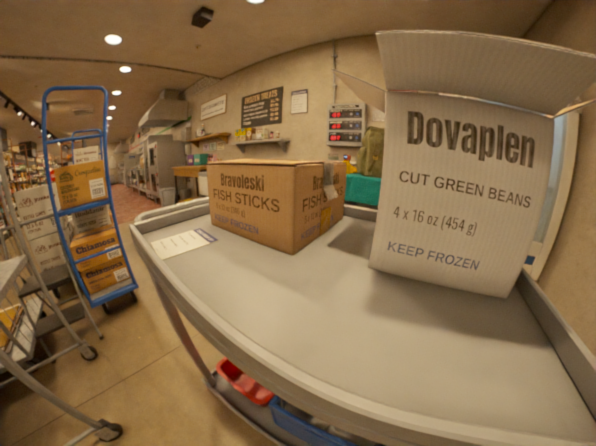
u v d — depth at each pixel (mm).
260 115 2440
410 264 231
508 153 127
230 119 2793
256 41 1665
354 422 72
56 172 520
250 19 1225
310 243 352
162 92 3166
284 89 2146
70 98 1711
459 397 69
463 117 151
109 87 2085
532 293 121
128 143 8173
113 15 594
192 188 3947
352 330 162
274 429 385
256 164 316
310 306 197
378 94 229
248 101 2495
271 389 115
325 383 88
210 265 265
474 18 629
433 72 132
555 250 488
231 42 1619
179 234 360
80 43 658
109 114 3481
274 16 1208
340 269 269
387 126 208
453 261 195
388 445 62
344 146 1952
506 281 149
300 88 2029
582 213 310
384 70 159
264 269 266
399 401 84
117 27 744
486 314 140
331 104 1815
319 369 122
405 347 132
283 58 2019
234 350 124
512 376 62
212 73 2436
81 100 2007
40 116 1602
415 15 901
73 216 802
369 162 1370
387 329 157
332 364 126
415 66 135
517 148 118
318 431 252
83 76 1361
